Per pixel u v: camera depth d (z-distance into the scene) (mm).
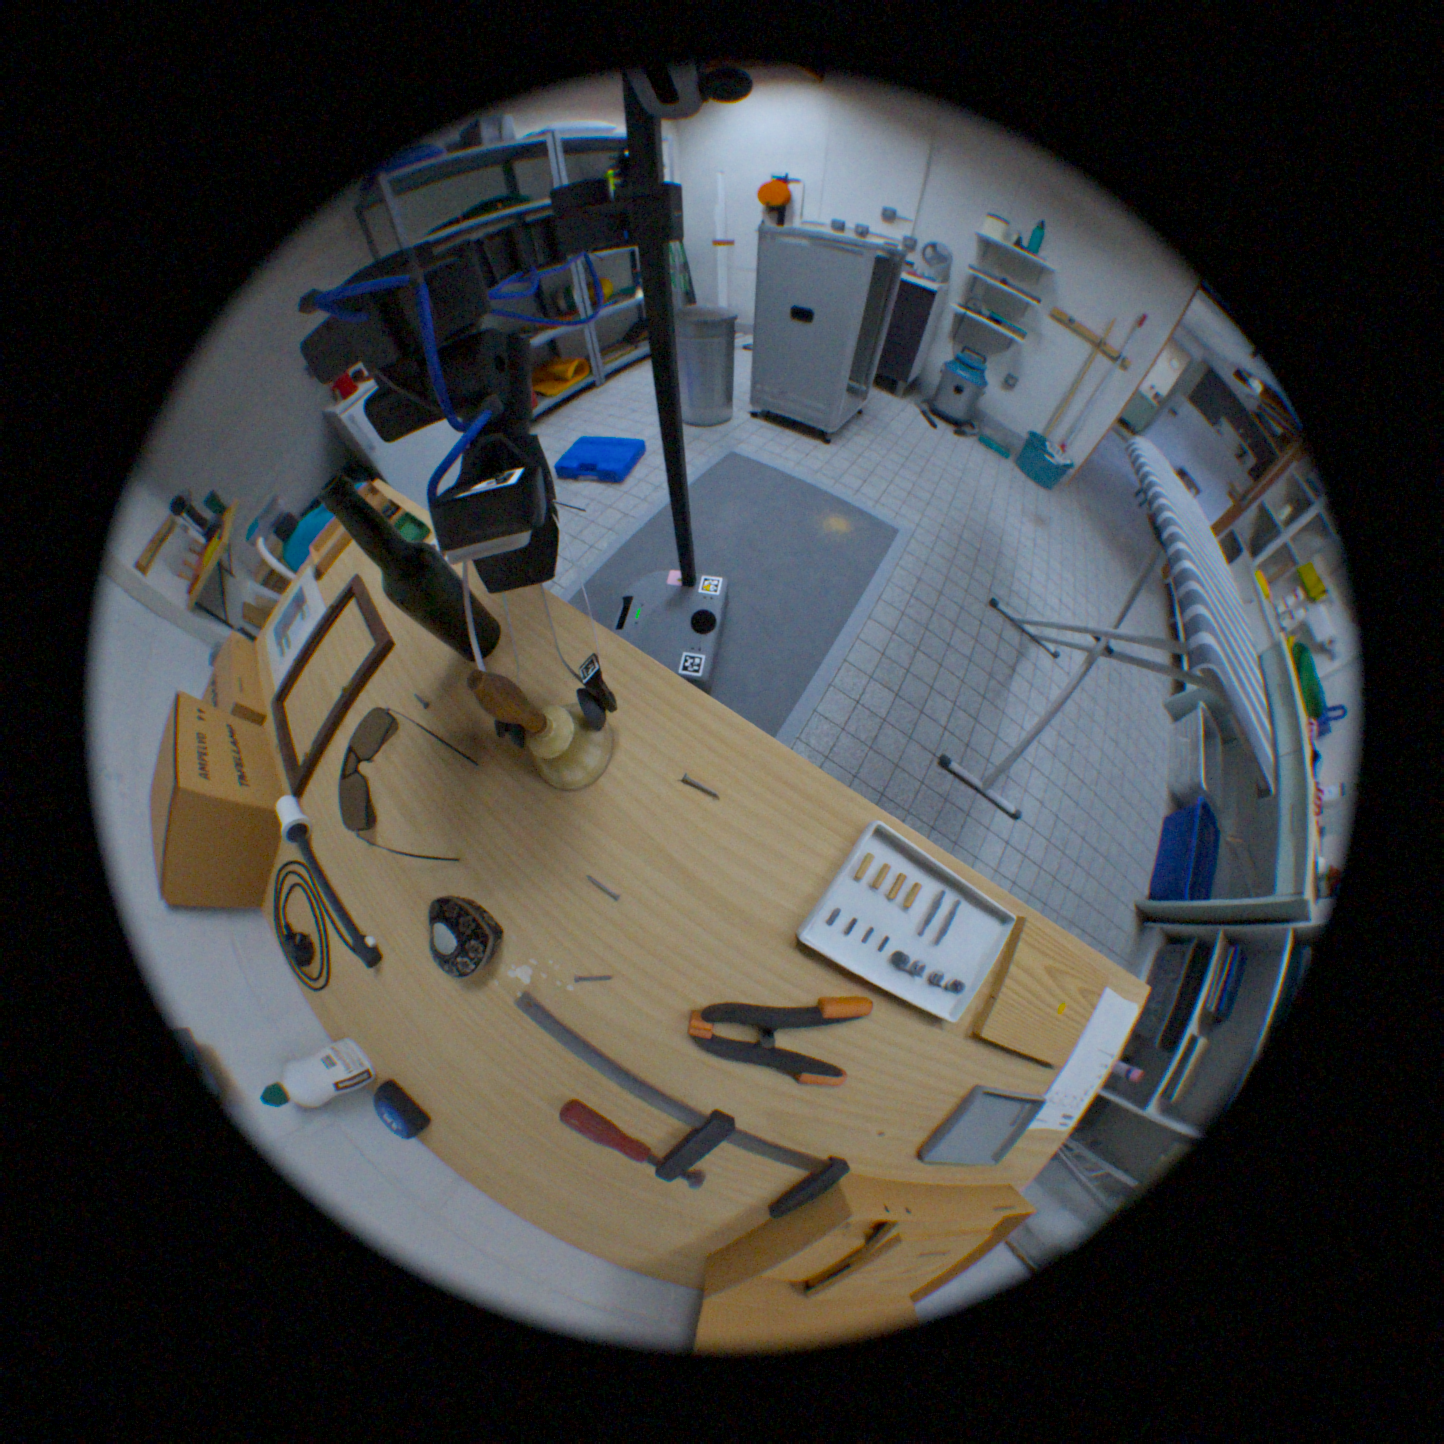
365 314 52
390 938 255
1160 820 950
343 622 385
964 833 998
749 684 1148
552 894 287
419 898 275
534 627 370
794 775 323
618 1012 253
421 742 328
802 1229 119
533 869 293
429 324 69
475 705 342
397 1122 137
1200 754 807
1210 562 285
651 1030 248
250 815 215
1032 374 1252
